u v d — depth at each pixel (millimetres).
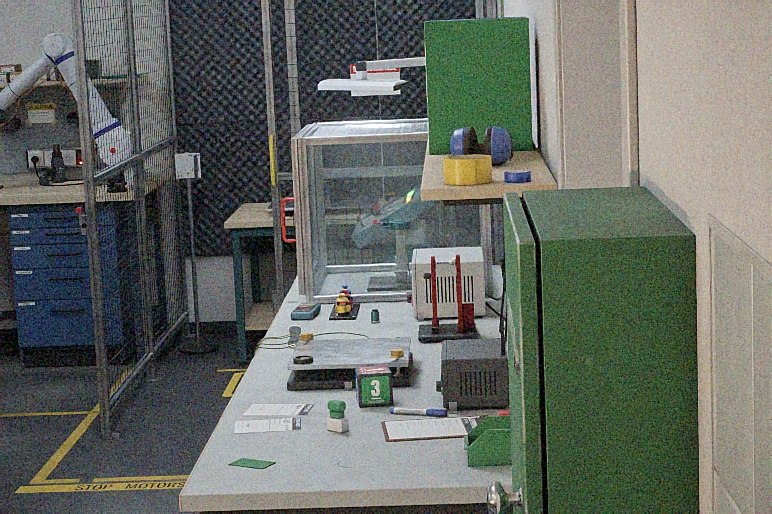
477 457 3279
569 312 1399
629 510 1424
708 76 1285
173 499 6143
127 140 8480
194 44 8950
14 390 8040
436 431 3544
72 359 8528
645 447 1414
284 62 8940
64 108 9028
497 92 3732
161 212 9125
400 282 5372
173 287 9189
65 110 9029
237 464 3362
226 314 9202
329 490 3166
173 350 8818
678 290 1392
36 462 6731
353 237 6208
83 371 8399
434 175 3317
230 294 9183
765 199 1067
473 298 4770
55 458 6778
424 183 3182
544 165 3417
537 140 3929
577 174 2933
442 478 3211
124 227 8577
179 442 6945
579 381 1408
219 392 7813
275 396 3941
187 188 8660
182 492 3199
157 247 9086
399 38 8901
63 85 8523
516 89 3731
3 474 6576
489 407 3747
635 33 1765
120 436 7085
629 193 1682
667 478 1418
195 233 9106
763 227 1078
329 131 5385
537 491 1425
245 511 3214
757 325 1113
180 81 8979
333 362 3998
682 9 1414
